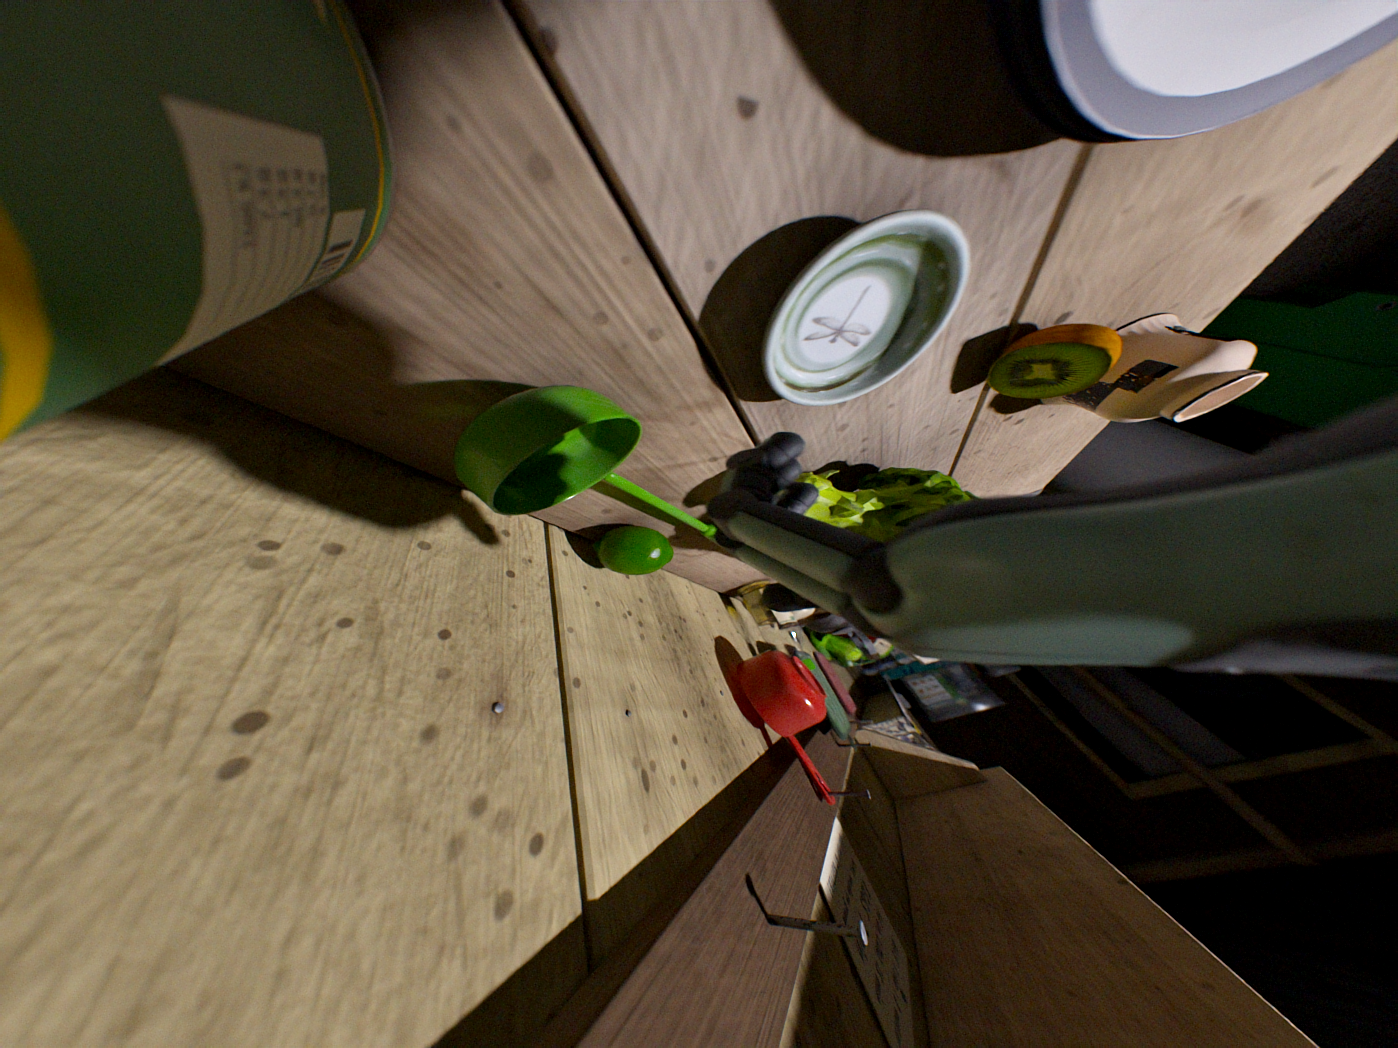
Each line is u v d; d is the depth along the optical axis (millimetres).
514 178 101
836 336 170
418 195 99
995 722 2047
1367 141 159
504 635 168
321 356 127
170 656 85
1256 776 1587
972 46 102
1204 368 206
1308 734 2836
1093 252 174
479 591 173
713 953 128
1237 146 146
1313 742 2763
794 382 183
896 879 394
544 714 159
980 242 154
